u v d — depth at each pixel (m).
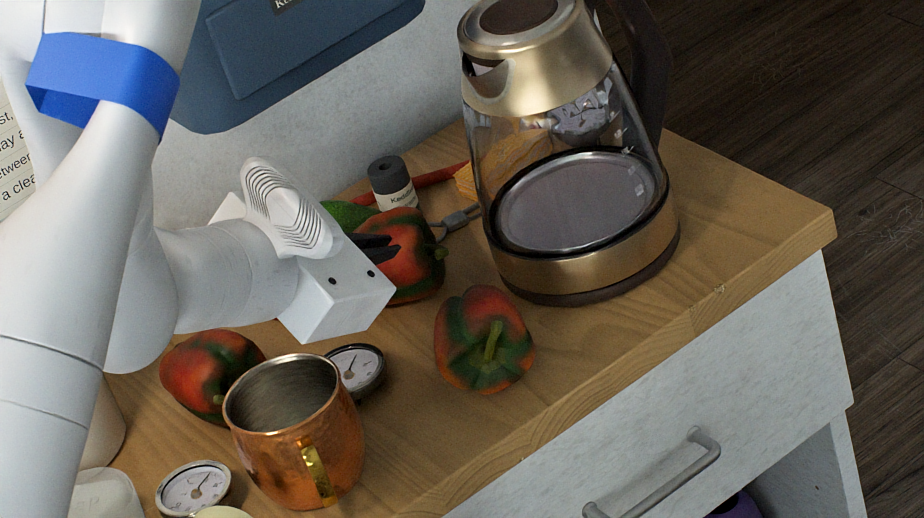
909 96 3.304
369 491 1.632
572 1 1.670
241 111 1.745
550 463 1.689
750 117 3.378
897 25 3.478
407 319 1.797
